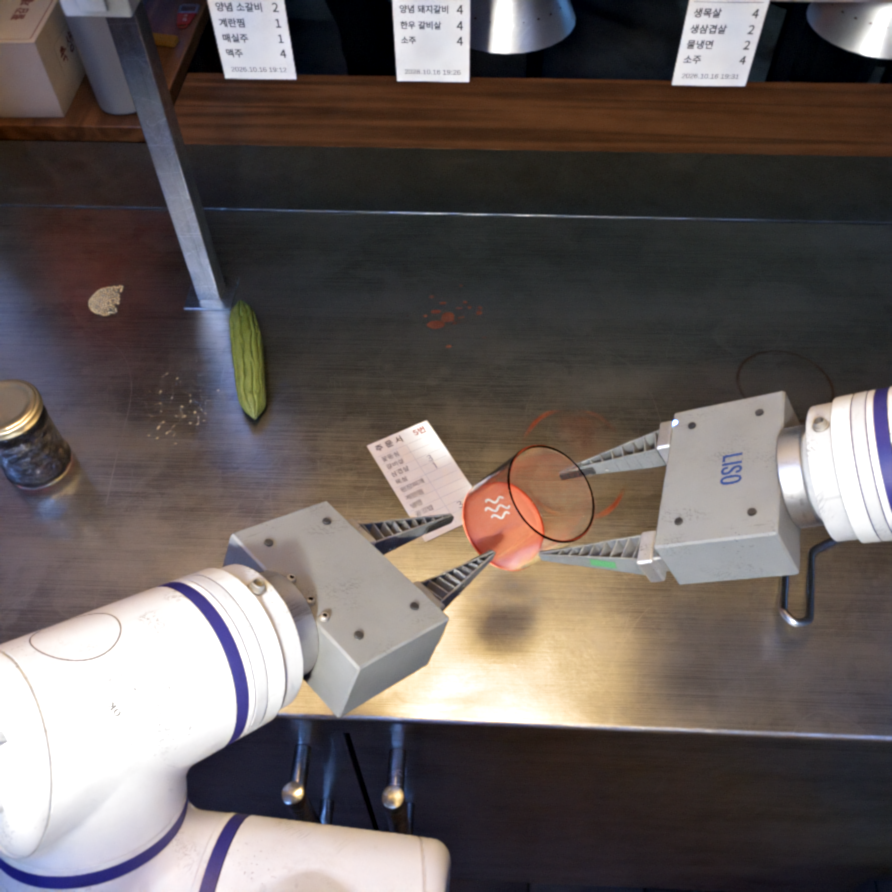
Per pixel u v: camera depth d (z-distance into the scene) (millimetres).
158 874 450
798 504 574
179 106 1357
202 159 1271
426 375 1016
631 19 3286
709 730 764
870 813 980
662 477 926
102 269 1131
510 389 1002
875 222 1176
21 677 402
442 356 1034
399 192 1221
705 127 1312
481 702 780
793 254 1138
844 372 1014
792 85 1379
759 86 1378
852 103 1348
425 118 1332
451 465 937
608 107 1346
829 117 1325
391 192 1222
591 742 824
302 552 575
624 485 921
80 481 929
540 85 1385
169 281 1116
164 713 433
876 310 1075
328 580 562
